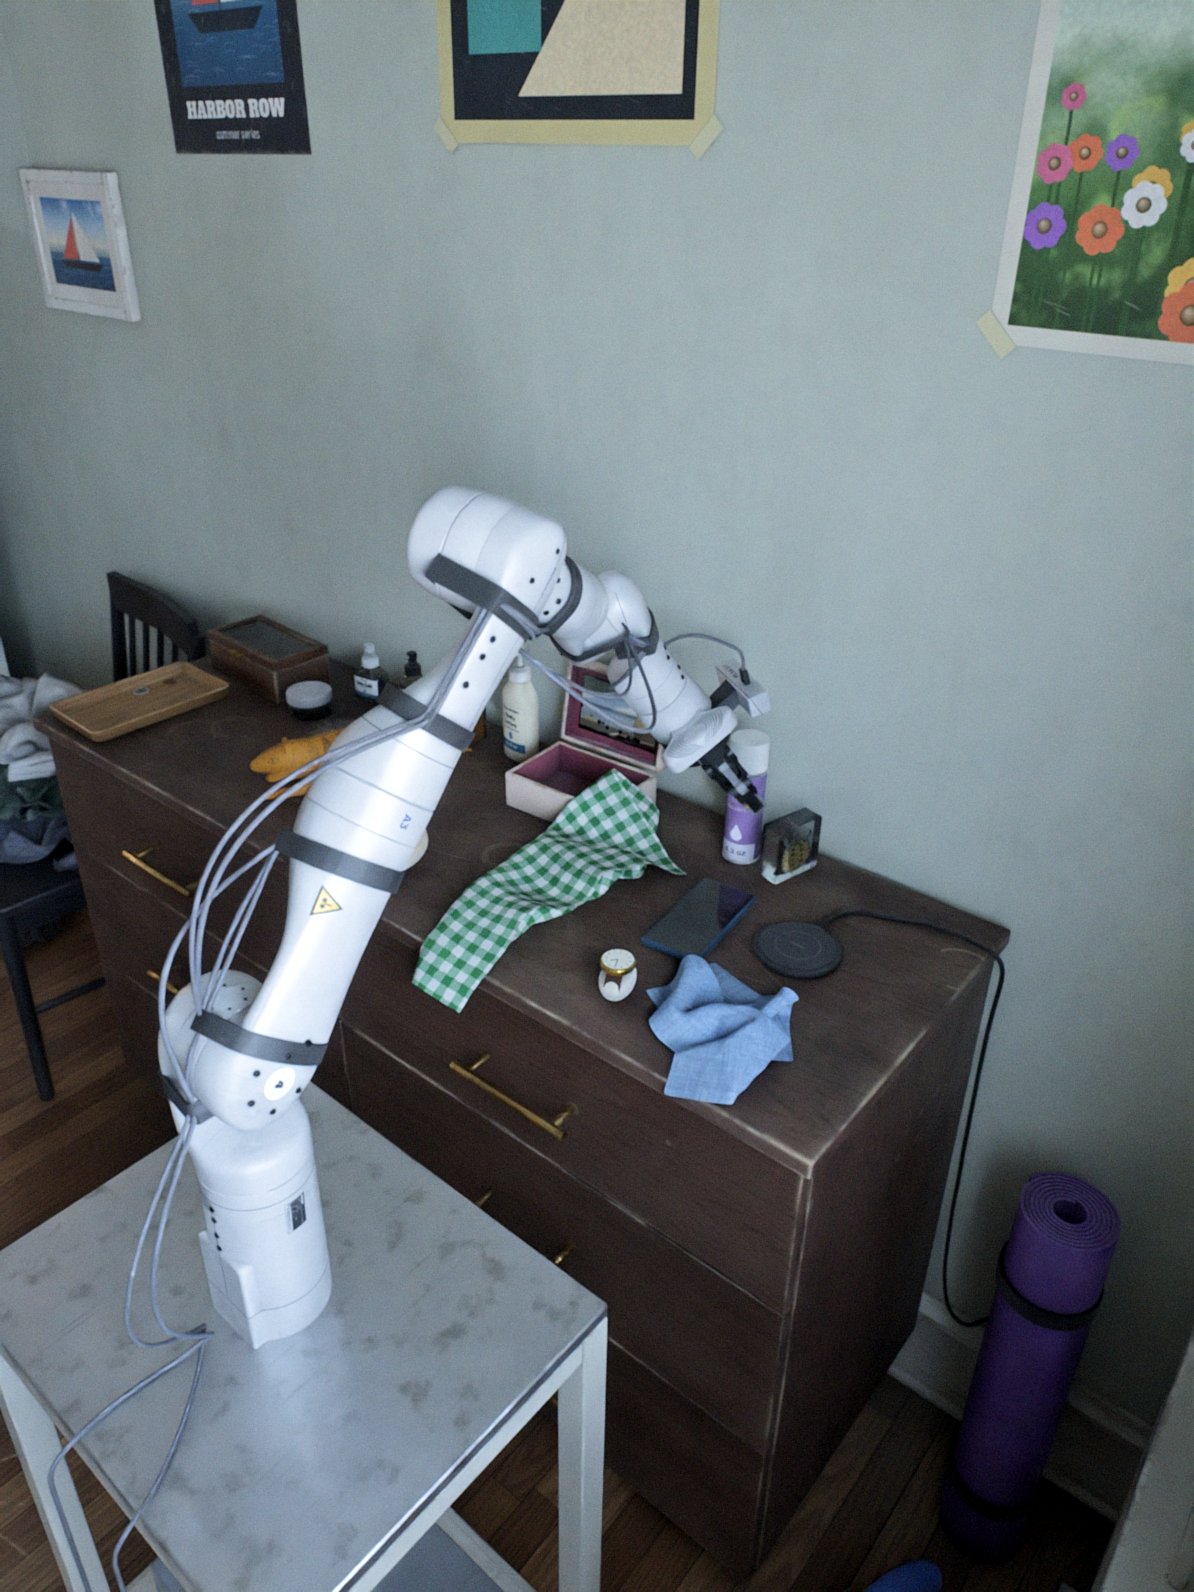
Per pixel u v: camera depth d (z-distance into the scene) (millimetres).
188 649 2191
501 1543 1573
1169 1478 1148
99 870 1922
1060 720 1252
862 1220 1292
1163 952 1272
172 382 2103
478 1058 1346
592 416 1514
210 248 1895
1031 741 1283
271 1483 879
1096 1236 1282
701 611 1514
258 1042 831
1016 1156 1502
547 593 896
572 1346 985
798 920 1376
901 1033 1204
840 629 1389
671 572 1523
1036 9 1029
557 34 1343
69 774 1858
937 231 1152
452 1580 1241
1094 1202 1323
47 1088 2274
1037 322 1120
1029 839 1327
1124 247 1050
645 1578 1535
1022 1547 1569
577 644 1138
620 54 1301
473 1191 1498
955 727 1337
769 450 1363
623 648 1191
